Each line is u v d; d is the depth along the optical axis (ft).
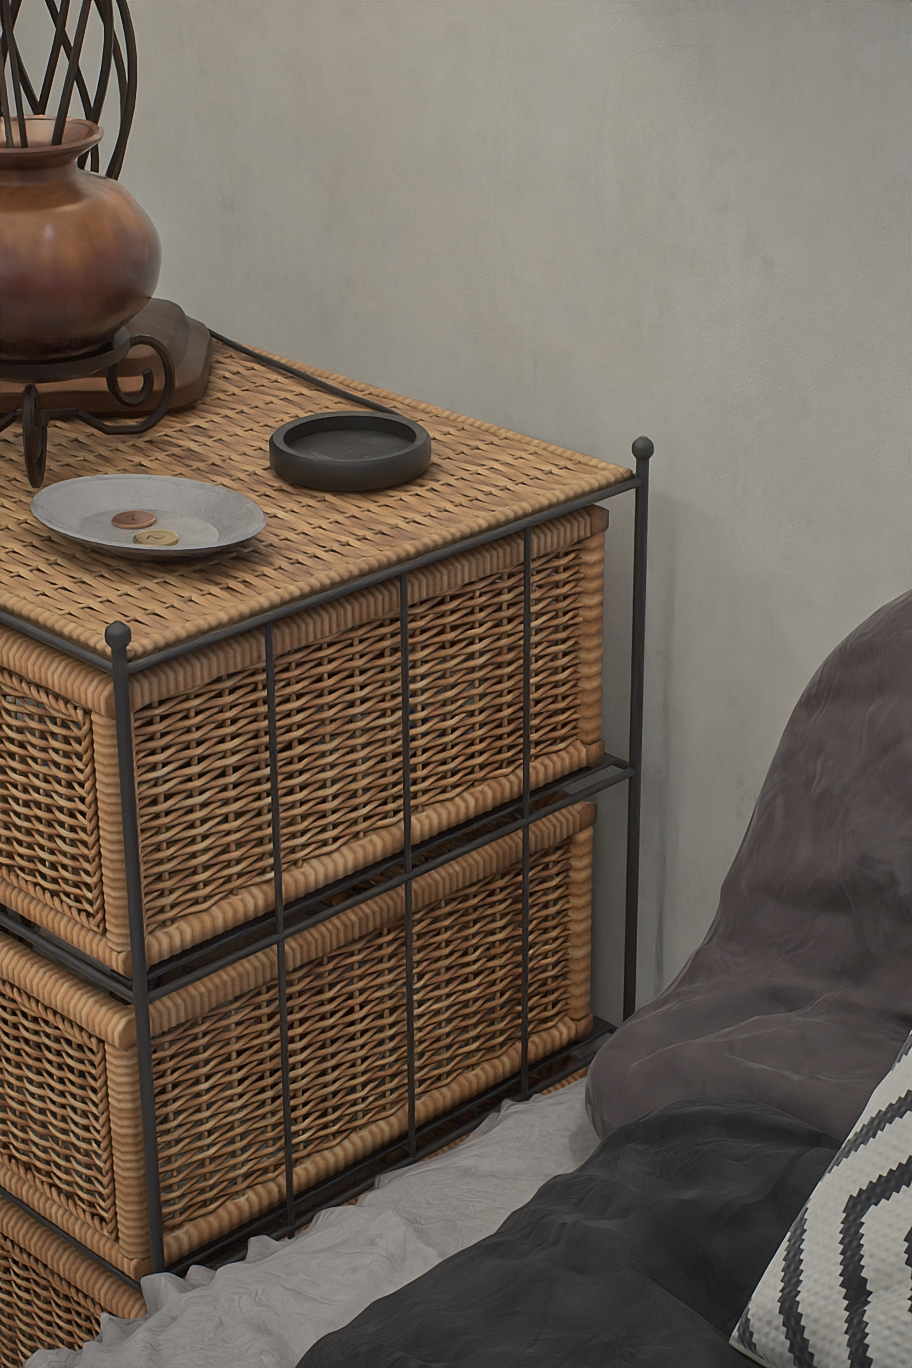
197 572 4.717
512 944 5.422
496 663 5.124
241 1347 4.347
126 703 4.382
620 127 5.153
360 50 5.618
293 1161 5.143
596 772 5.755
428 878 5.160
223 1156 4.989
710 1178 4.119
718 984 4.724
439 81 5.474
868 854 4.534
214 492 4.906
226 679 4.624
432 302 5.688
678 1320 3.822
